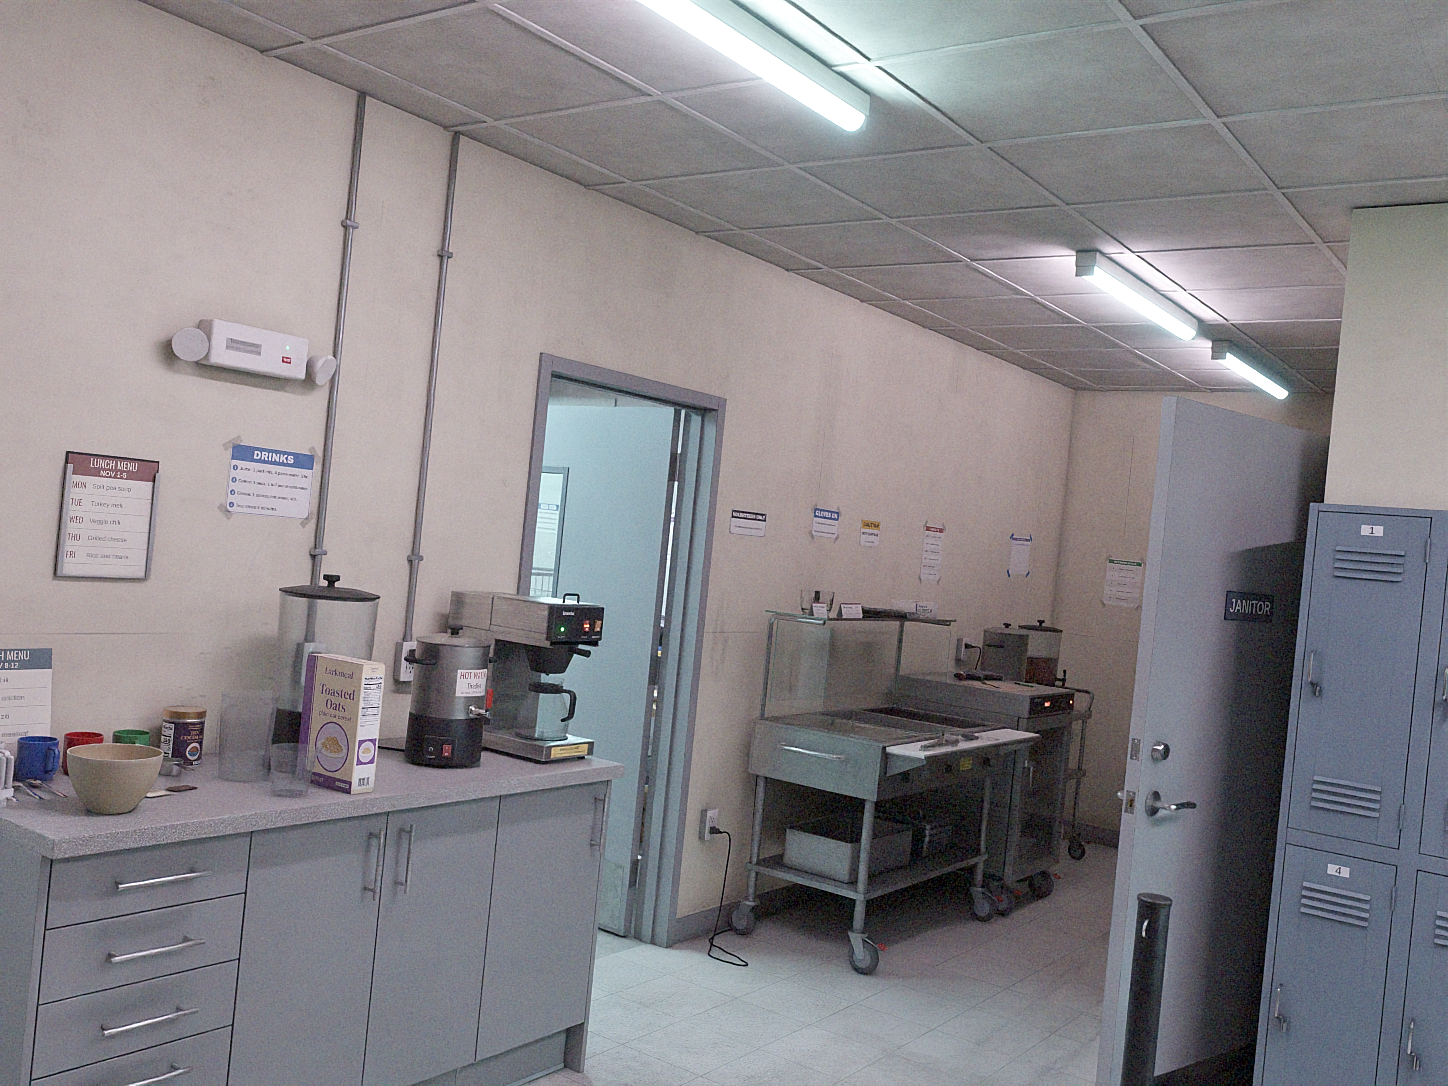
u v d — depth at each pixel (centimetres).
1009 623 682.7
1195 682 352.1
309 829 290.7
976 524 691.2
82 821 253.7
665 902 495.9
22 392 286.7
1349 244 367.8
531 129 370.2
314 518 351.5
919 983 482.7
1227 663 362.0
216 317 323.2
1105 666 769.3
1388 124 301.7
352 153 351.9
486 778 333.5
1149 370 684.2
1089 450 782.3
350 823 299.9
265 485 338.3
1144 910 258.0
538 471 418.1
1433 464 352.4
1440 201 354.9
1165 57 274.4
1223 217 390.6
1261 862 381.3
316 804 287.1
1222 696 361.5
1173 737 347.0
